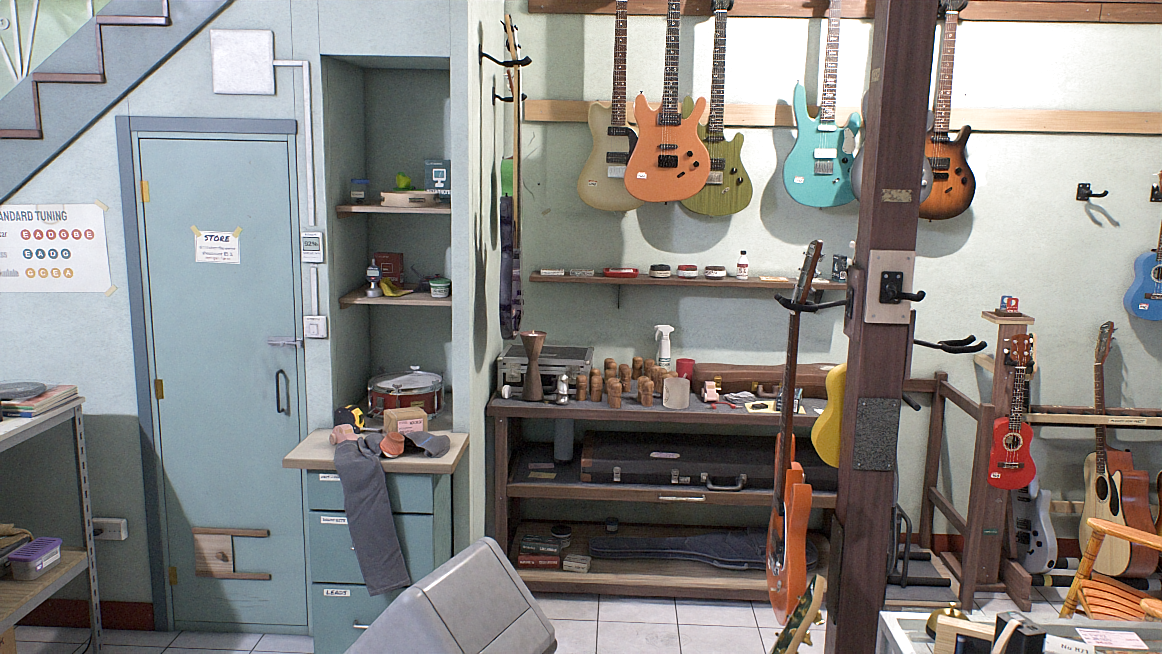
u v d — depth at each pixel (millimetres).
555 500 4113
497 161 3635
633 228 3859
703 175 3495
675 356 3960
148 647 3221
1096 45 3641
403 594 1902
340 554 2915
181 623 3330
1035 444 3971
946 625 1561
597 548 3754
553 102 3752
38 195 3037
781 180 3795
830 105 3590
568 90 3759
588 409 3444
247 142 2973
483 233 3318
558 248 3889
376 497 2829
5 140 2984
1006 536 3778
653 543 3803
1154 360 3878
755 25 3680
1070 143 3719
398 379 3370
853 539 2243
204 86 2945
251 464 3191
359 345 3453
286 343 3087
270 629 3320
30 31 2962
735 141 3642
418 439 2901
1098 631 1705
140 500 3238
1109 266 3809
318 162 2978
